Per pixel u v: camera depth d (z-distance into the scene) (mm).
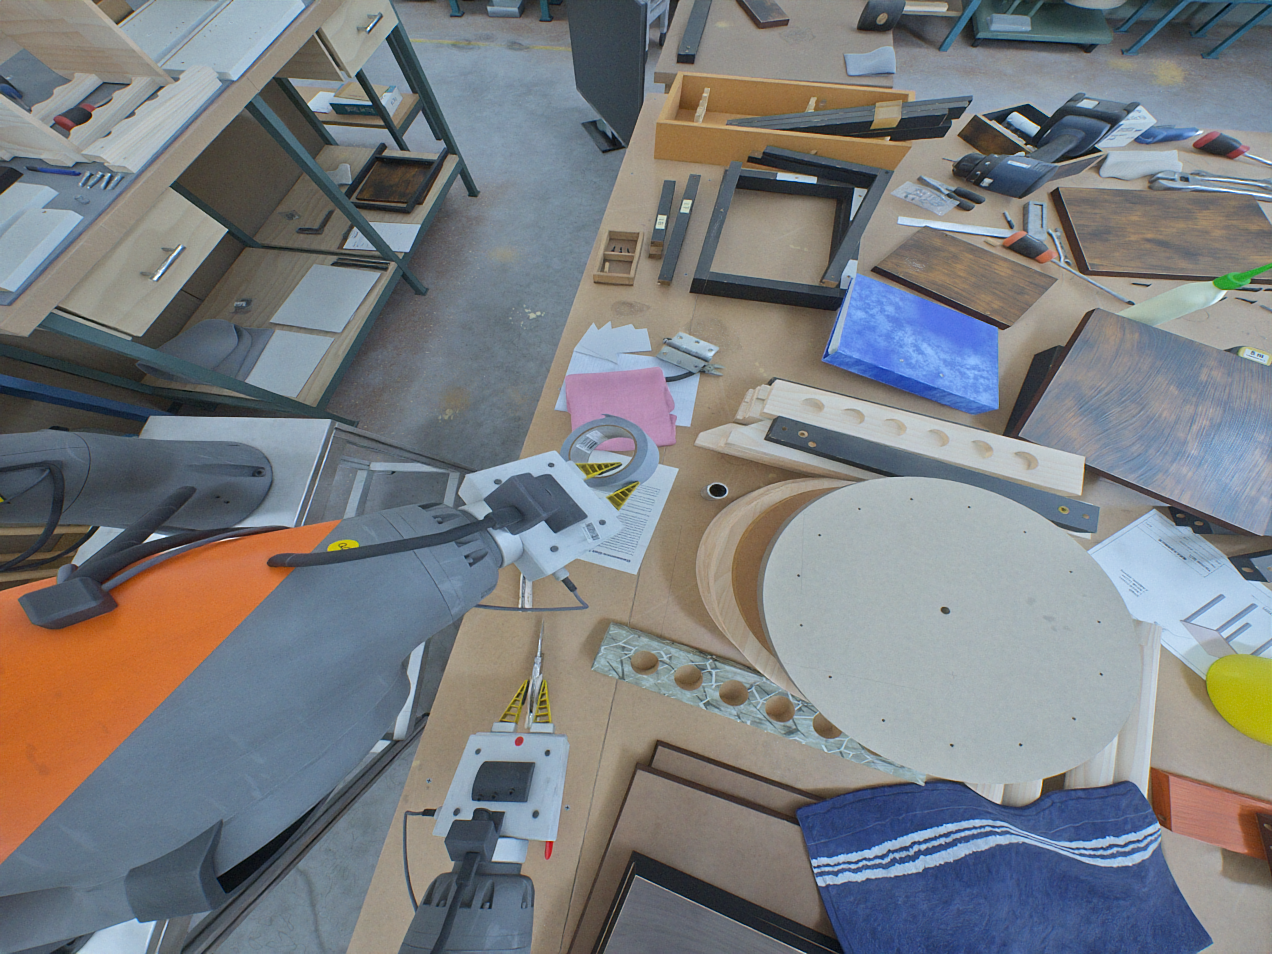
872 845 380
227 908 523
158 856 101
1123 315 610
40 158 697
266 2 863
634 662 458
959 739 318
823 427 494
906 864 374
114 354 1172
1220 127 1854
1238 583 482
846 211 680
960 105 637
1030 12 2086
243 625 118
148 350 771
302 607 130
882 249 693
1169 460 490
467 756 362
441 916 252
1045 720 322
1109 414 515
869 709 327
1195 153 768
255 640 118
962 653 341
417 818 414
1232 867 388
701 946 338
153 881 99
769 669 398
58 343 1059
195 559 130
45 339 1036
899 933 353
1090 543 504
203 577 123
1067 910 370
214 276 1378
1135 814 377
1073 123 662
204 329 1181
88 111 724
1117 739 405
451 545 180
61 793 87
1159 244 666
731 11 994
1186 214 690
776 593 361
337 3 937
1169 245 665
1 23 697
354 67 1042
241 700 110
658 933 341
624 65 1472
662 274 648
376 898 392
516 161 1861
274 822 114
